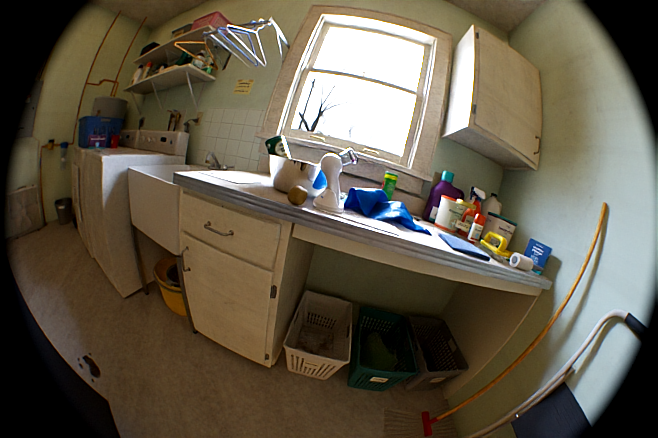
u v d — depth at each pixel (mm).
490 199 850
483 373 531
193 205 509
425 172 951
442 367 796
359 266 1143
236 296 566
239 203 459
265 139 1019
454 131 733
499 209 815
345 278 1174
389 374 640
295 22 811
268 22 557
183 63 836
